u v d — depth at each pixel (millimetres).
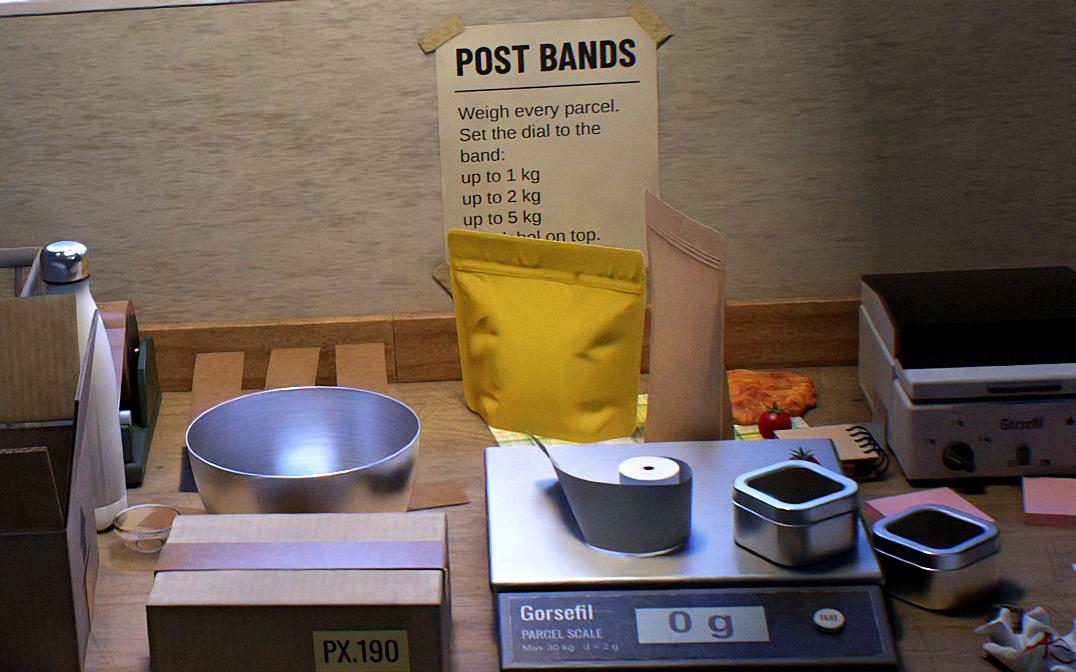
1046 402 2063
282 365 2383
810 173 2345
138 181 2420
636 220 2377
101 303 2345
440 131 2370
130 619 1987
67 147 2417
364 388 2306
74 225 2442
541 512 1997
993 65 2294
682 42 2319
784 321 2375
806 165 2343
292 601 1798
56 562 1859
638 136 2351
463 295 2312
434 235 2405
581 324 2234
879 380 2204
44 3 2374
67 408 2055
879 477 2128
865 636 1793
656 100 2338
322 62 2362
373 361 2372
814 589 1842
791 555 1858
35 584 1865
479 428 2309
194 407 2296
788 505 1852
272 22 2355
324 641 1800
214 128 2395
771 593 1843
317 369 2443
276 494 1986
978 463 2088
